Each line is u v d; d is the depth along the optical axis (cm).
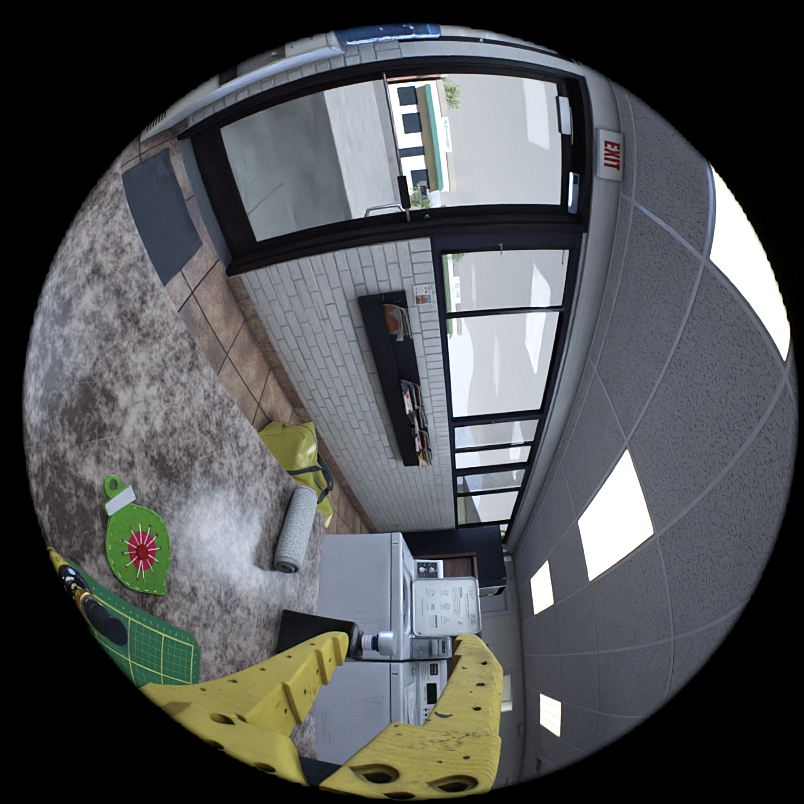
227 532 38.4
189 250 141.2
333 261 178.4
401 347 225.5
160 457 28.7
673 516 131.3
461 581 202.3
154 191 103.6
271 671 6.5
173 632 23.5
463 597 195.7
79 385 18.4
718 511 95.1
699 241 88.3
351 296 196.7
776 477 57.2
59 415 15.7
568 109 111.0
